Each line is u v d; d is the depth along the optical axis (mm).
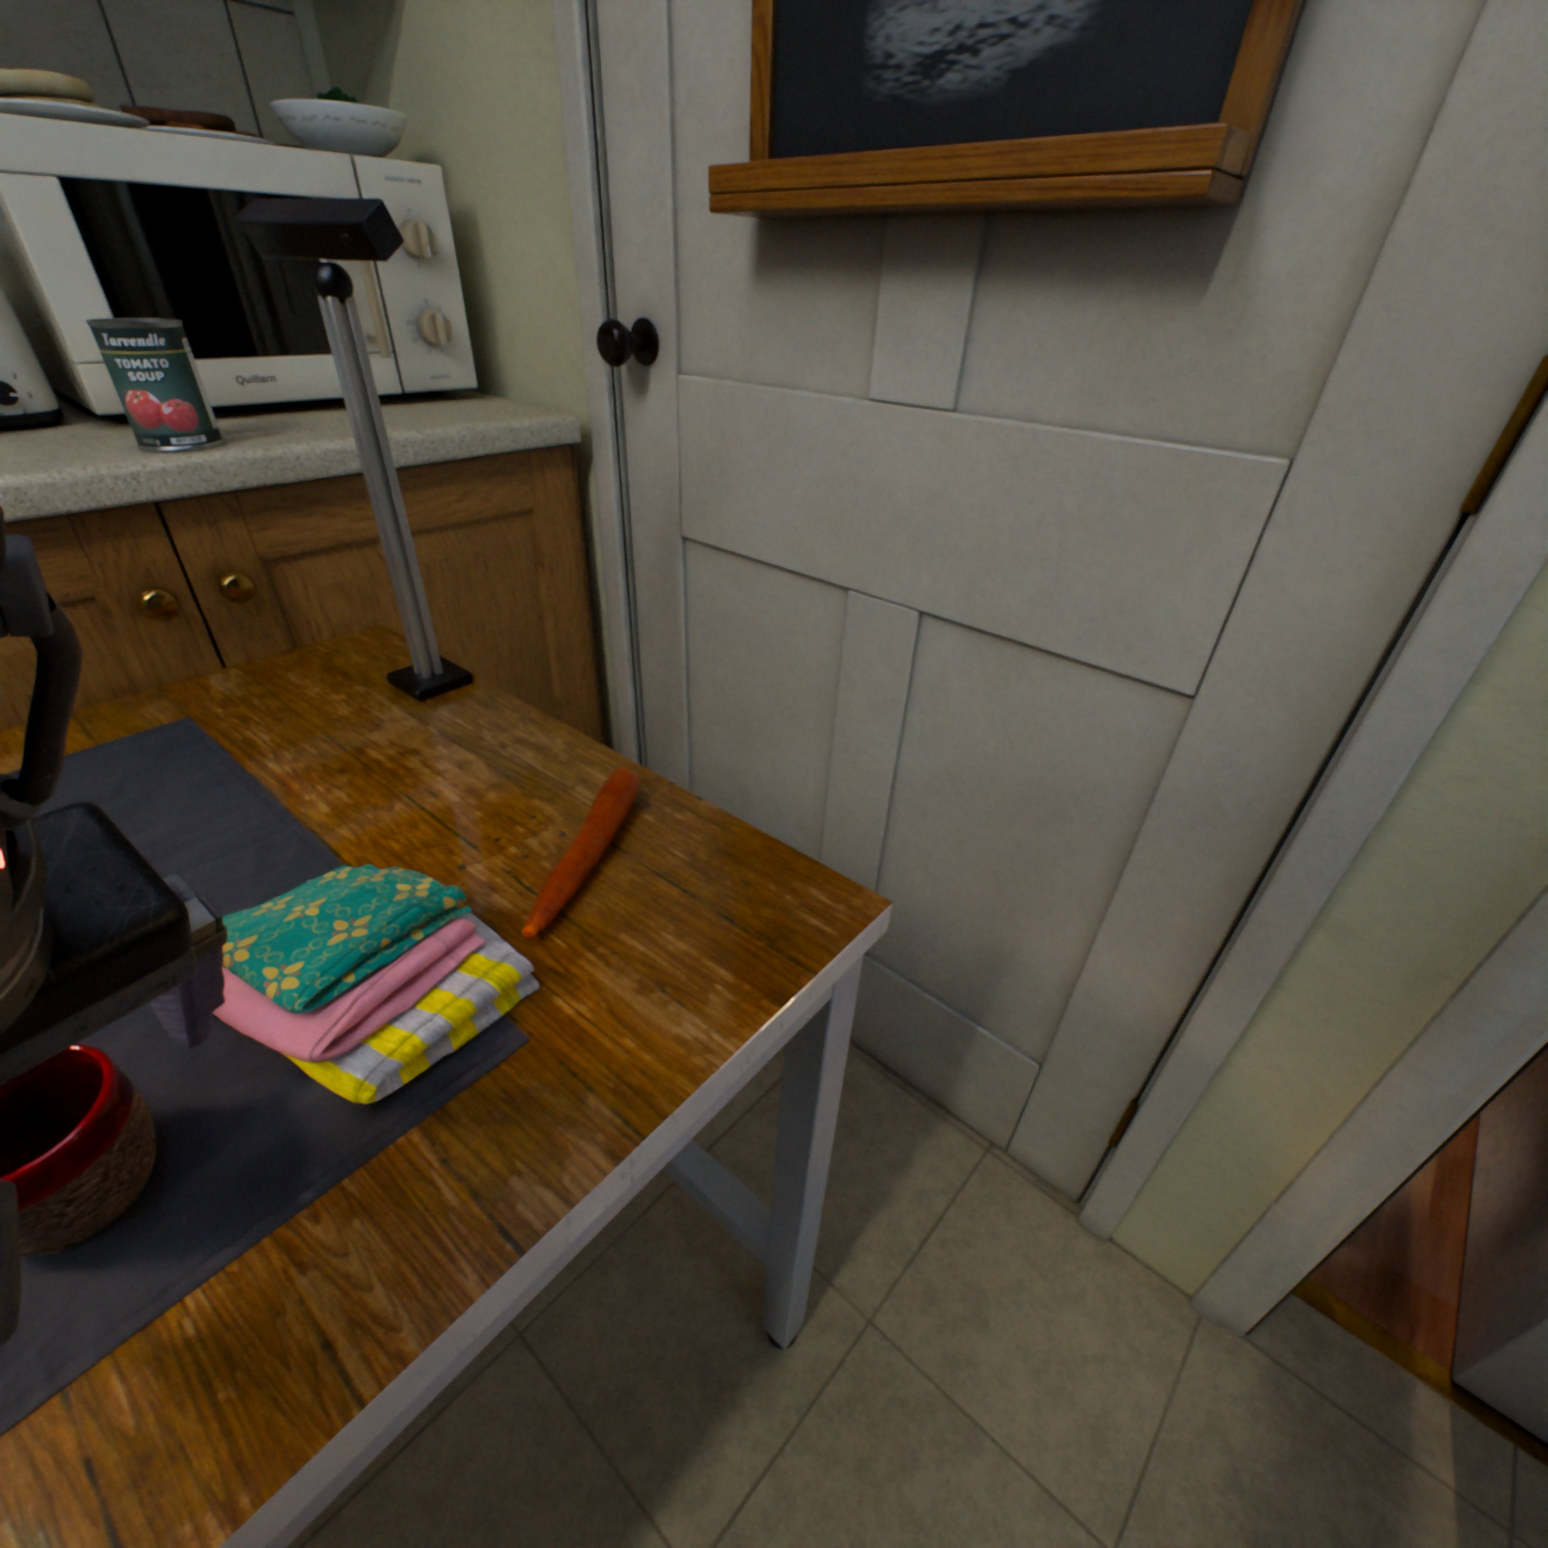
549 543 1090
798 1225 709
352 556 905
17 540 112
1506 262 445
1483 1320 888
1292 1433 847
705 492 965
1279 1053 744
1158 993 814
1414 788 579
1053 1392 872
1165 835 735
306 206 525
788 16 650
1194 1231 914
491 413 997
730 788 1207
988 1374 885
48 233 744
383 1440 308
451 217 1075
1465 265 456
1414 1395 879
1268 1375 892
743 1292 949
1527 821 541
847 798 1020
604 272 918
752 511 924
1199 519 606
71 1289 300
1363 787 588
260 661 777
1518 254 441
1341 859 620
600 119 838
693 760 1245
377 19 1010
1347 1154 721
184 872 506
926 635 836
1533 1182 940
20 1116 328
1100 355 612
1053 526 686
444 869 517
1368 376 505
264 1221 324
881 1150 1110
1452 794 565
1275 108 489
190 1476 256
